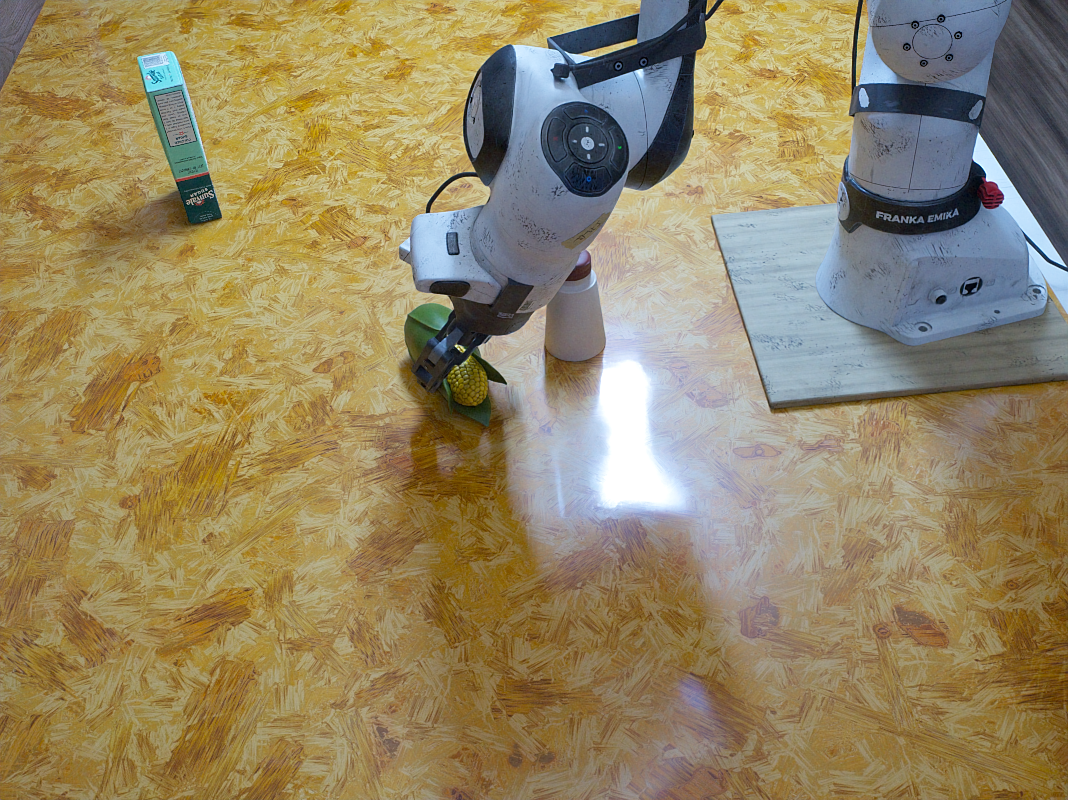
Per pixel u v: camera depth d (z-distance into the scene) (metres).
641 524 1.029
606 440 1.104
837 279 1.188
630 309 1.239
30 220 1.430
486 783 0.863
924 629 0.934
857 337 1.171
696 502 1.043
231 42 1.734
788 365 1.148
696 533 1.018
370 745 0.891
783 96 1.527
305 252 1.348
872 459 1.066
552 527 1.033
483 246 0.940
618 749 0.875
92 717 0.924
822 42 1.622
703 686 0.909
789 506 1.033
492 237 0.930
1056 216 2.614
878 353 1.152
